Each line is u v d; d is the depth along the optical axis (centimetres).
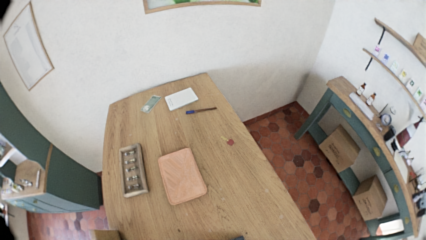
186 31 60.7
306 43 103.0
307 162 135.3
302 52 110.7
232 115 59.7
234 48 81.2
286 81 136.2
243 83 109.9
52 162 45.7
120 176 39.1
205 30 64.5
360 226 65.6
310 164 133.4
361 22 56.3
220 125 56.1
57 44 25.3
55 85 36.0
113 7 33.8
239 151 48.6
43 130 40.7
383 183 61.0
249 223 32.3
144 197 35.7
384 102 61.8
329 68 116.6
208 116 59.0
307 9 72.4
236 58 88.0
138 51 56.4
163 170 42.3
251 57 92.5
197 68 81.3
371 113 67.2
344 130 109.7
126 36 47.5
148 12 43.5
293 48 101.8
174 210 34.3
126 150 45.3
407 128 29.5
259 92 129.2
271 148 149.0
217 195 38.3
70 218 63.0
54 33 20.6
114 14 36.5
